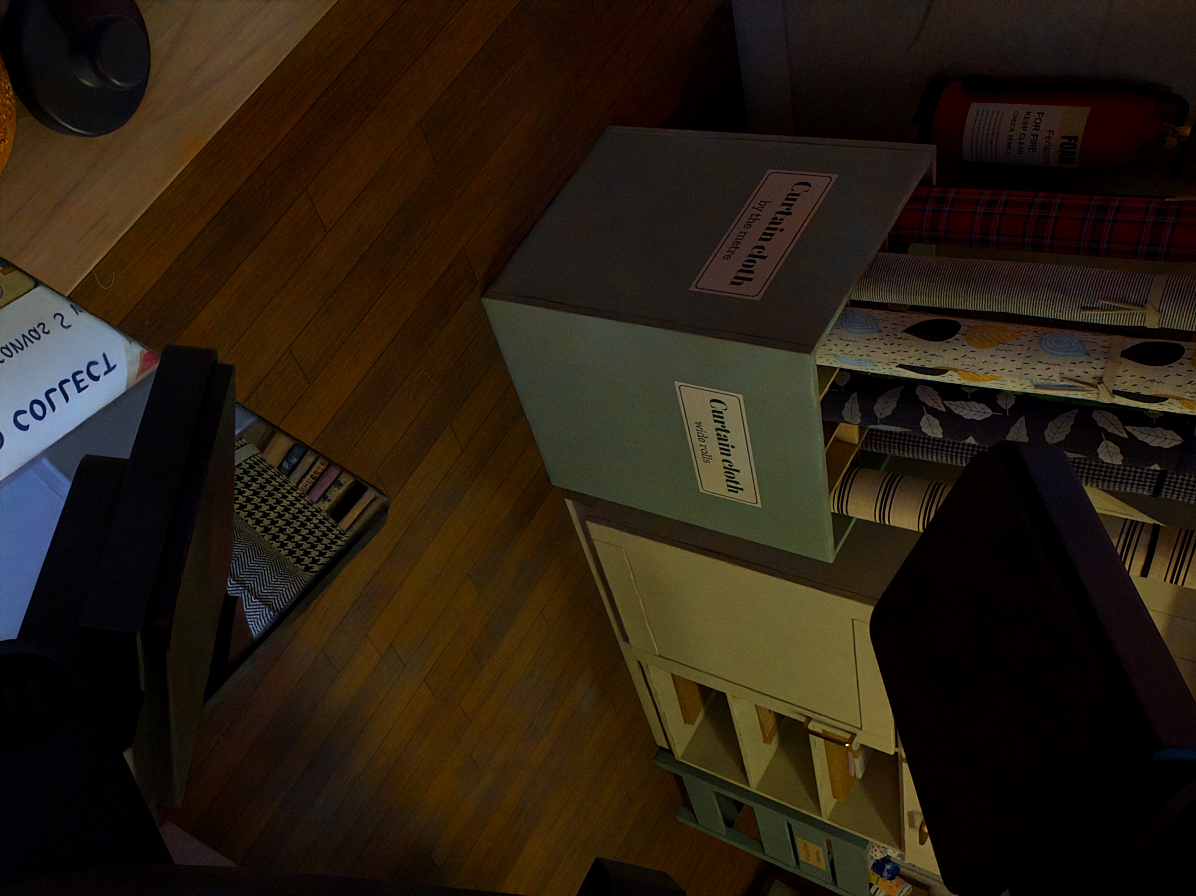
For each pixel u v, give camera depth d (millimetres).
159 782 109
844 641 2244
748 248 1861
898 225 1871
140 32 416
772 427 1870
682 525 2342
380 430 1944
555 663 2708
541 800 2876
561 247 2040
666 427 2038
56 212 450
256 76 505
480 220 1983
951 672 119
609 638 2898
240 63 496
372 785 2256
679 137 2094
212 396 112
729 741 3269
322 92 1618
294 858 2127
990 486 116
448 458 2122
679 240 1935
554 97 2040
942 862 117
